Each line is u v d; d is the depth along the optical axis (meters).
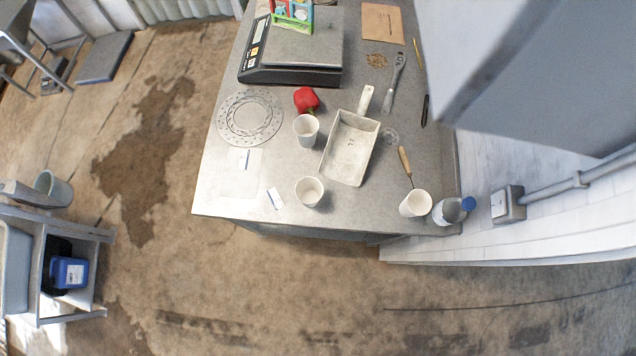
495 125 0.221
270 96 0.829
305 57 0.733
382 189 0.742
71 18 1.654
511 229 0.430
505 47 0.133
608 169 0.205
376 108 0.812
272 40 0.756
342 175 0.752
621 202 0.193
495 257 0.469
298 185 0.665
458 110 0.212
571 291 1.383
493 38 0.132
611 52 0.094
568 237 0.284
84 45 2.121
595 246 0.230
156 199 1.634
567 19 0.092
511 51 0.134
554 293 1.393
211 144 0.789
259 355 1.373
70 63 1.814
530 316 1.365
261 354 1.375
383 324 1.411
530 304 1.388
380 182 0.747
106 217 1.604
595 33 0.090
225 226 1.582
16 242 0.821
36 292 0.873
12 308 0.731
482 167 0.557
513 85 0.163
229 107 0.818
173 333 1.402
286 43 0.751
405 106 0.814
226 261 1.525
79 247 1.383
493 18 0.129
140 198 1.638
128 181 1.673
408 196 0.688
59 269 1.104
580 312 1.328
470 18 0.157
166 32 2.063
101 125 1.811
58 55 2.128
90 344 1.353
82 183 1.678
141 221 1.595
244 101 0.823
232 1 1.841
